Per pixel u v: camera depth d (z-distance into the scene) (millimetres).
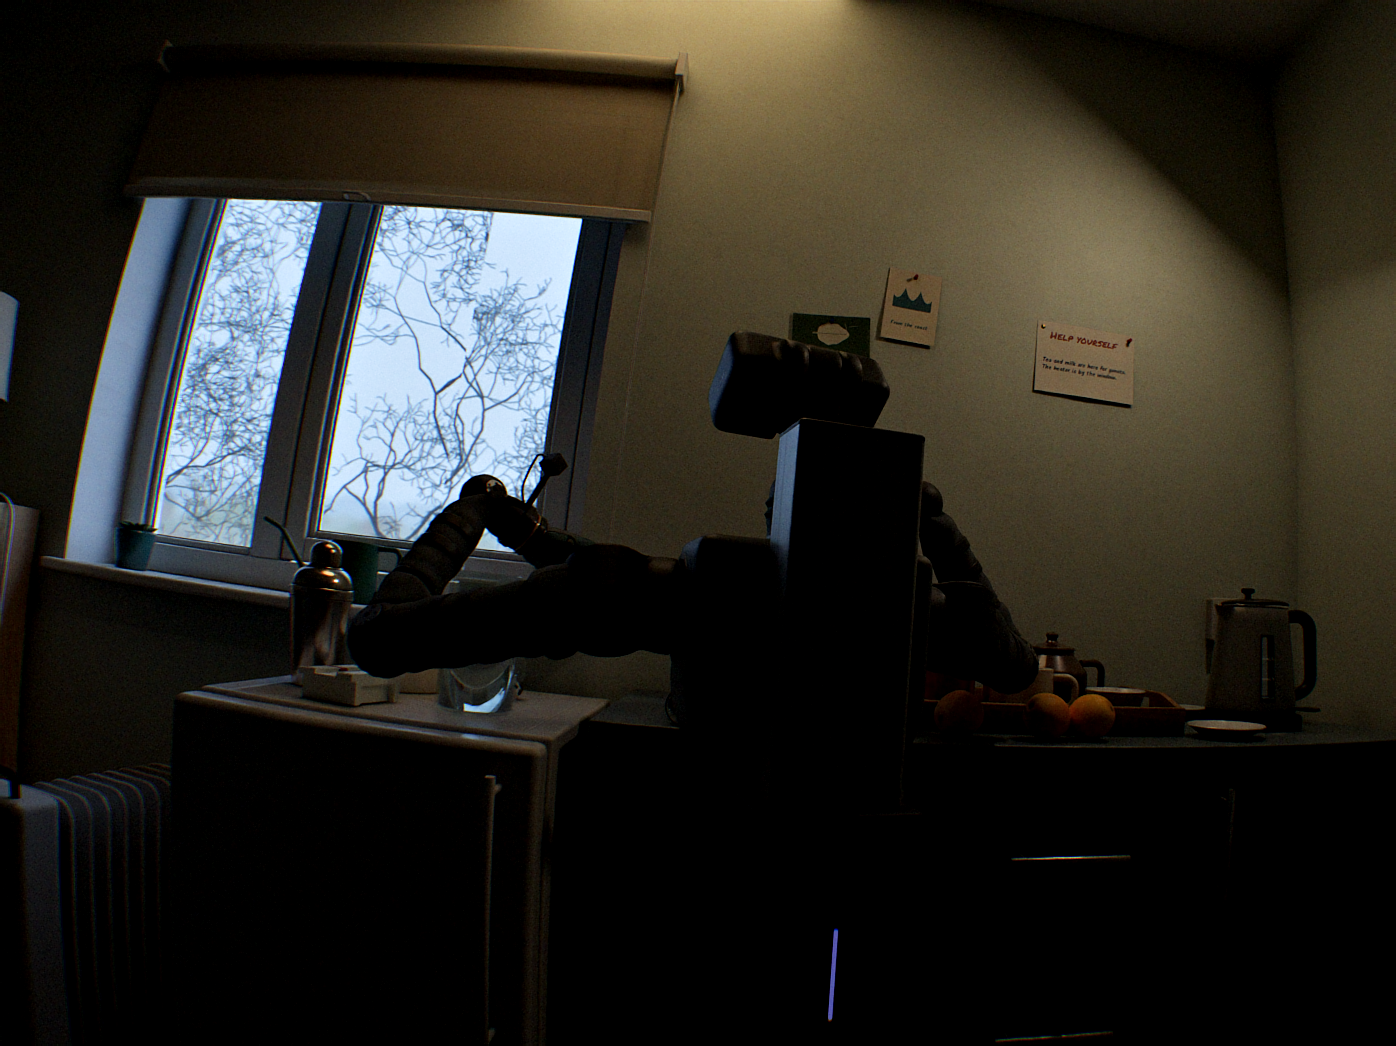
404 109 1545
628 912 986
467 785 876
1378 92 1497
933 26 1783
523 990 844
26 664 1244
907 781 1071
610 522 1498
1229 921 1112
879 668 690
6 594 1186
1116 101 1824
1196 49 1887
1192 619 1642
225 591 1323
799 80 1707
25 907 777
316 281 1629
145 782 1091
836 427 707
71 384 1351
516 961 848
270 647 1354
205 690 891
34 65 1427
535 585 770
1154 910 1090
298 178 1484
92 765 1242
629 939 980
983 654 883
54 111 1422
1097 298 1727
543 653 775
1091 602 1614
